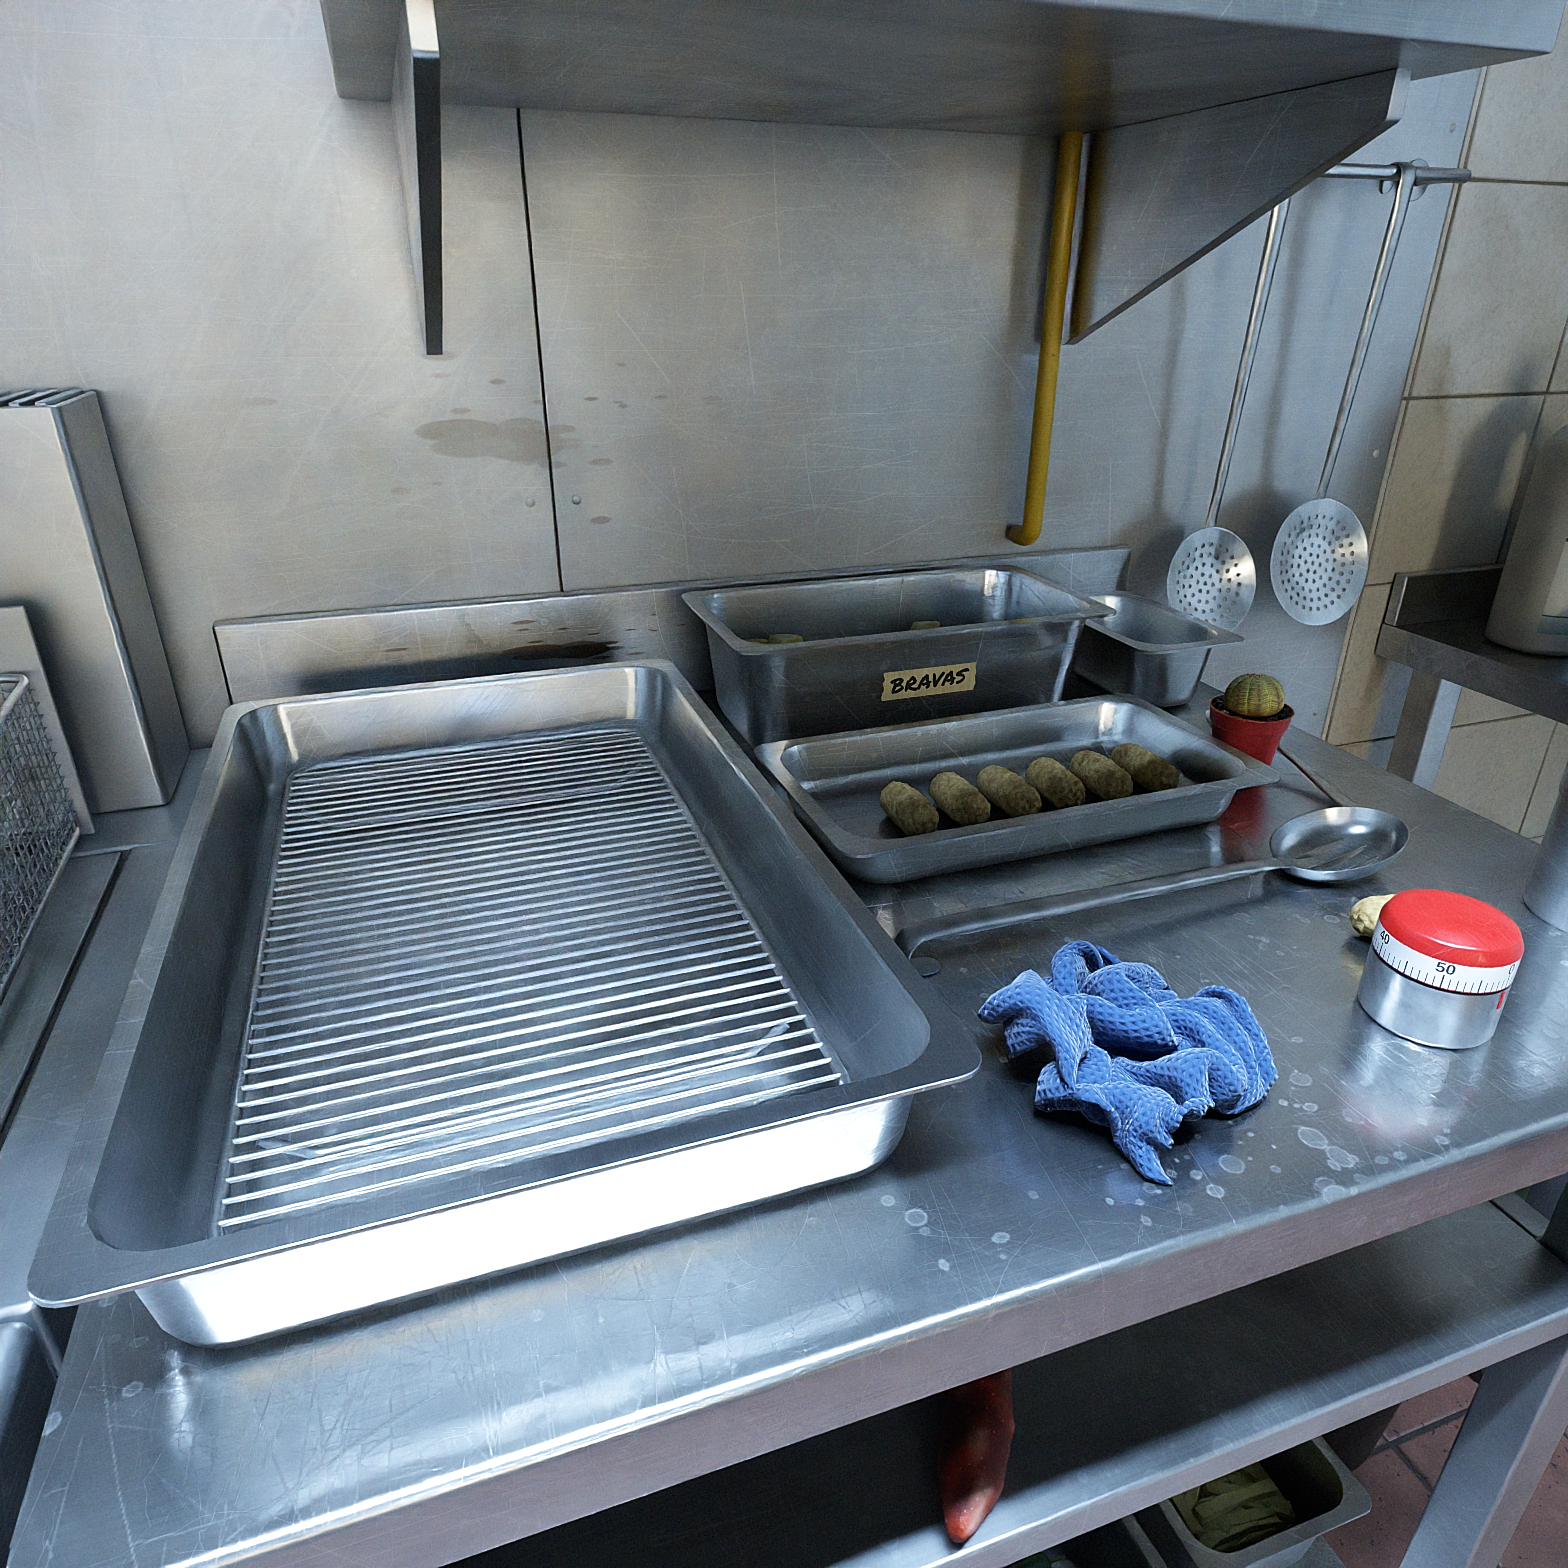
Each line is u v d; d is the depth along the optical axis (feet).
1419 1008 1.684
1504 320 3.700
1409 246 3.448
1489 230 3.526
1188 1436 1.830
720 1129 1.239
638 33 1.733
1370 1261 2.160
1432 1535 2.603
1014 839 2.187
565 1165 1.187
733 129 2.651
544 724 2.716
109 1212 1.168
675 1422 1.156
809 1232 1.368
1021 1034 1.561
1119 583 3.537
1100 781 2.459
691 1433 1.174
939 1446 1.758
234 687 2.739
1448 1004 1.659
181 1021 1.539
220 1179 1.336
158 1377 1.184
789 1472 1.772
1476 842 2.337
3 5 2.123
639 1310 1.264
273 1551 1.033
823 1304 1.272
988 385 3.157
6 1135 1.537
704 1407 1.165
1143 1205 1.410
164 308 2.412
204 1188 1.411
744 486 3.034
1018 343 3.134
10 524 2.149
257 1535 1.035
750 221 2.751
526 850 2.119
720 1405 1.171
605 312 2.724
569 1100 1.468
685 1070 1.611
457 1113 1.549
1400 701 4.314
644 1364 1.200
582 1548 1.665
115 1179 1.202
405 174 2.202
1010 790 2.378
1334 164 2.173
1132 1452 1.805
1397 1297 2.083
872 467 3.140
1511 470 3.999
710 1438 1.189
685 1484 1.754
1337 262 3.383
